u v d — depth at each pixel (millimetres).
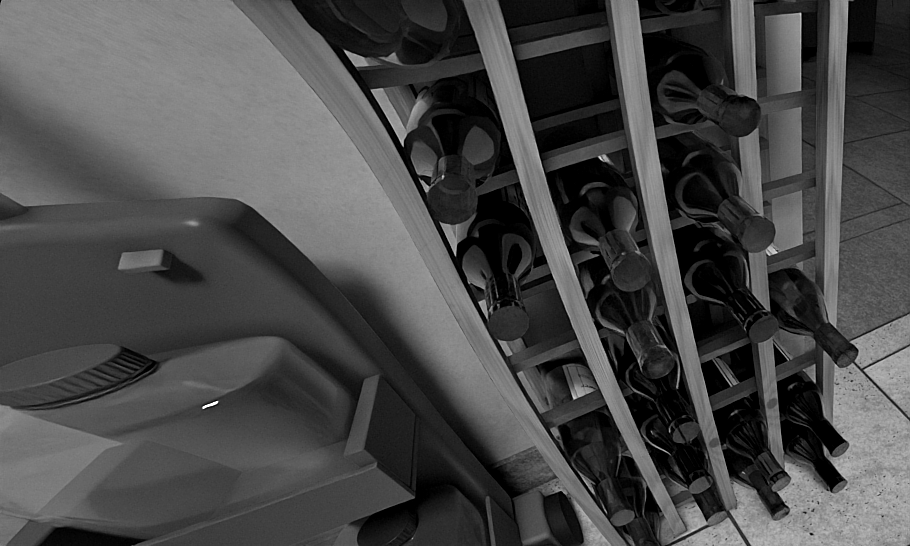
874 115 2337
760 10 407
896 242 1486
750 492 870
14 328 299
